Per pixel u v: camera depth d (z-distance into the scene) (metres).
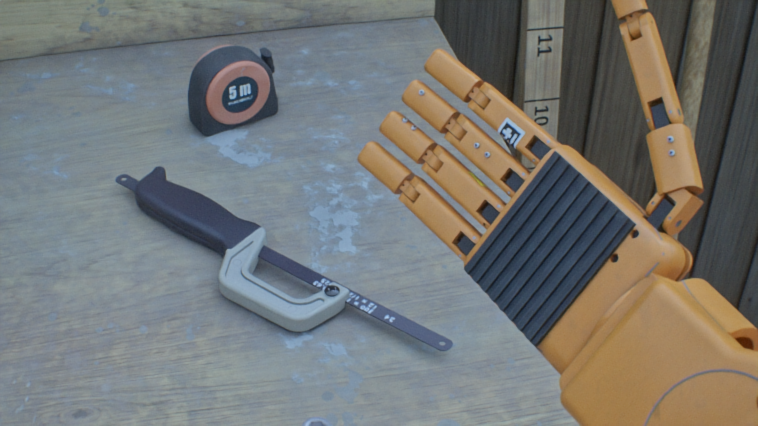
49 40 1.024
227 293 0.754
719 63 1.337
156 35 1.048
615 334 0.423
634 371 0.414
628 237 0.476
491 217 0.535
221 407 0.683
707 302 0.443
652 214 0.480
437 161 0.555
